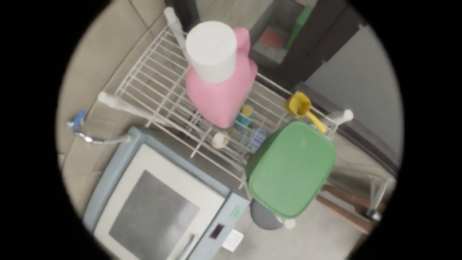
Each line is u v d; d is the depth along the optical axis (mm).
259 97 633
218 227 541
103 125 451
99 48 306
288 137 239
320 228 1411
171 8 356
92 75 329
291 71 371
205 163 744
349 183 1017
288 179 232
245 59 177
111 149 547
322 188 1037
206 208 545
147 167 562
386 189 640
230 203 549
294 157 235
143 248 523
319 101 430
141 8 338
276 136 241
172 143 712
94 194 519
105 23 280
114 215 538
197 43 128
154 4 364
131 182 554
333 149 236
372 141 417
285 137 239
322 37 240
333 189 924
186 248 491
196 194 551
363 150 480
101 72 348
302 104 360
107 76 372
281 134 239
